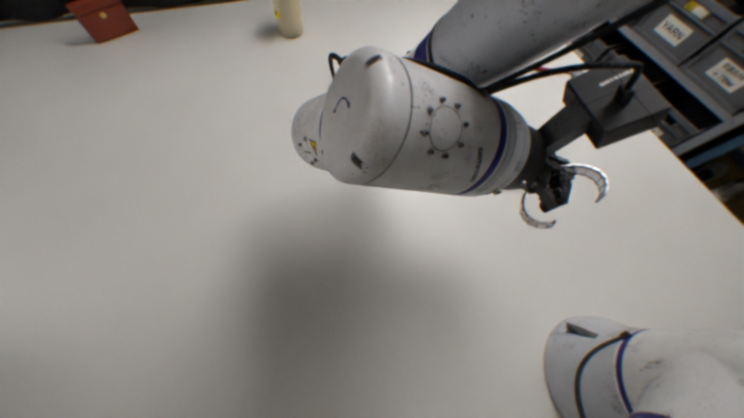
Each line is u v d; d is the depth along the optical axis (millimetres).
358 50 183
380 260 511
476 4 212
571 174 356
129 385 400
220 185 549
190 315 446
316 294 476
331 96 215
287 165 582
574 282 525
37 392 388
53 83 621
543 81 770
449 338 464
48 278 451
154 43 703
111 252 477
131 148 567
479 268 521
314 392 416
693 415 252
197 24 748
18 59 642
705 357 286
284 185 561
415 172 195
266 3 814
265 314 456
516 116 231
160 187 536
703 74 1150
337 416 405
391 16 839
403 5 870
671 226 599
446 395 429
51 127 572
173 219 511
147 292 455
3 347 407
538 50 207
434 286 499
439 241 538
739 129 1375
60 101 602
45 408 381
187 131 597
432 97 177
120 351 417
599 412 379
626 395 345
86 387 395
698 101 1450
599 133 236
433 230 547
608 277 536
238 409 399
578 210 596
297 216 535
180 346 426
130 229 496
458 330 471
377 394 421
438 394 428
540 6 177
